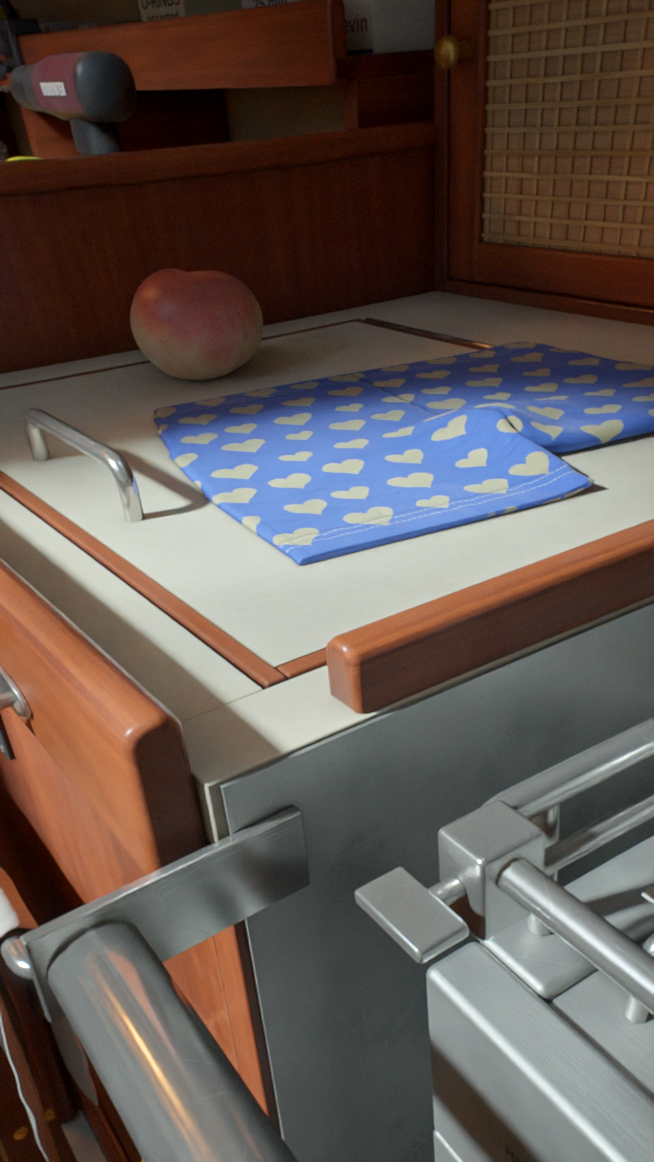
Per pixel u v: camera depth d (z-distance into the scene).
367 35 0.796
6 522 0.449
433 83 0.822
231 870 0.283
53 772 0.462
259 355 0.699
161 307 0.604
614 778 0.389
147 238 0.706
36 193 0.655
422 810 0.329
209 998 0.367
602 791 0.389
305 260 0.780
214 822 0.279
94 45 1.052
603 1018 0.262
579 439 0.479
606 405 0.524
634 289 0.695
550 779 0.252
